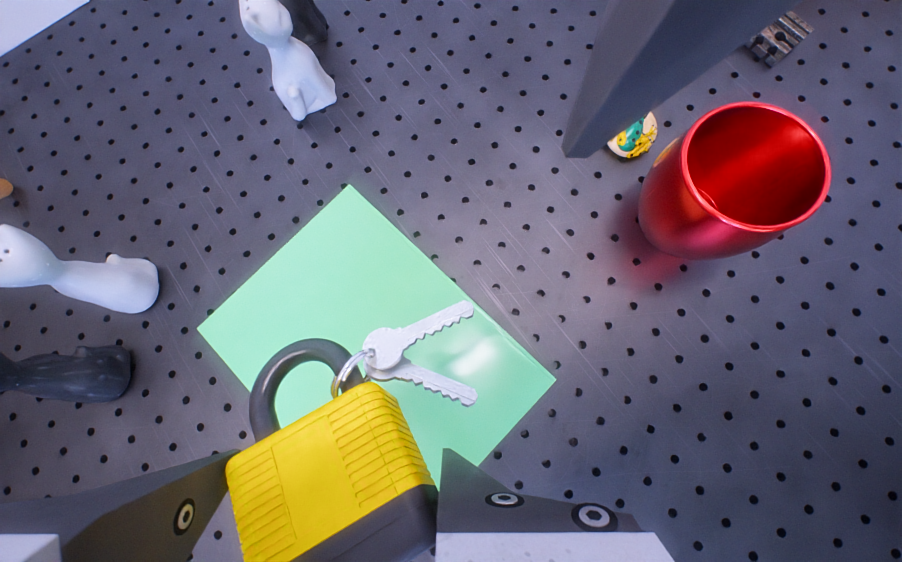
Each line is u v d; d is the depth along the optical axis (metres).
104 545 0.080
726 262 0.319
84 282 0.293
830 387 0.295
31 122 0.394
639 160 0.342
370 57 0.383
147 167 0.374
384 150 0.361
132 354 0.337
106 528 0.081
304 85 0.343
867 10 0.357
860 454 0.284
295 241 0.337
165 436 0.321
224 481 0.123
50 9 0.408
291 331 0.321
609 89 0.065
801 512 0.280
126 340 0.340
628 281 0.321
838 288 0.309
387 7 0.393
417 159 0.357
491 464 0.300
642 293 0.319
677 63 0.064
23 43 0.416
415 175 0.354
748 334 0.307
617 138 0.331
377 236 0.333
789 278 0.313
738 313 0.310
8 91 0.404
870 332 0.301
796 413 0.293
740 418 0.295
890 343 0.298
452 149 0.356
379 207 0.350
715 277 0.317
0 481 0.323
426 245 0.339
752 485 0.285
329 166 0.368
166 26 0.407
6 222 0.372
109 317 0.351
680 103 0.351
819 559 0.273
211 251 0.352
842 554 0.273
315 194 0.356
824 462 0.285
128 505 0.086
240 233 0.354
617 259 0.326
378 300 0.322
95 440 0.324
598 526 0.074
